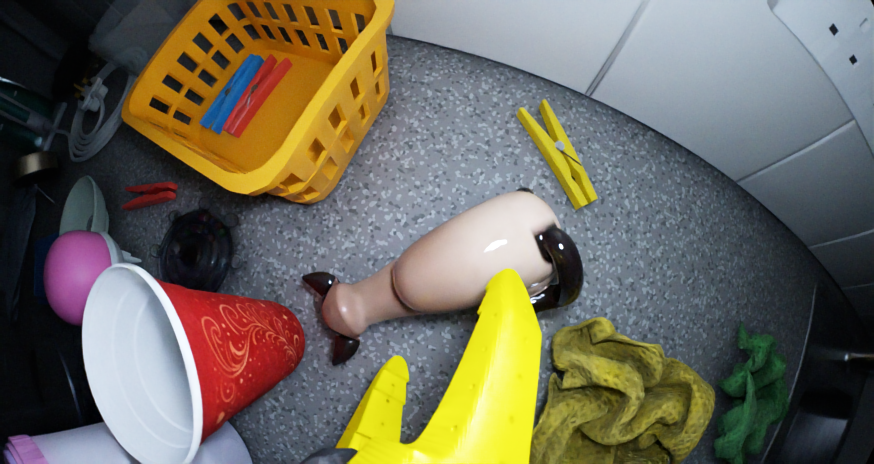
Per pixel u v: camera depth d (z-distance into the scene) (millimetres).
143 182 219
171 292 84
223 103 203
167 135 138
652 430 114
